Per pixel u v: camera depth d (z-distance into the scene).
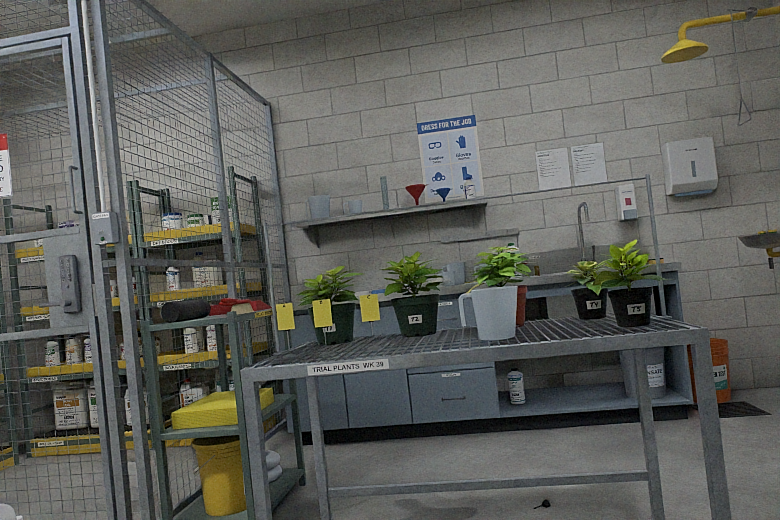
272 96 4.256
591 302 1.797
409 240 4.096
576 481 1.965
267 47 4.264
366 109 4.150
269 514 1.546
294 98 4.230
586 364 3.911
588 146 3.916
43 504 2.988
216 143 3.219
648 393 1.926
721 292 3.788
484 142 4.024
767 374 3.743
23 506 2.992
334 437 3.547
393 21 4.126
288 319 1.656
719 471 1.366
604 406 3.268
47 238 2.304
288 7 4.068
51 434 4.074
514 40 3.999
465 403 3.352
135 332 2.266
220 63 3.417
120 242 2.252
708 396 1.371
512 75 3.999
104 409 2.266
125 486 2.254
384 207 4.125
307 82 4.217
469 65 4.044
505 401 3.657
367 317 1.632
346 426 3.455
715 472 1.368
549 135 3.959
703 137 3.812
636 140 3.875
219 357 2.906
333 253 4.177
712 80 3.807
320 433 2.092
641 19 3.876
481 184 4.021
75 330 2.281
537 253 3.939
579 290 1.810
